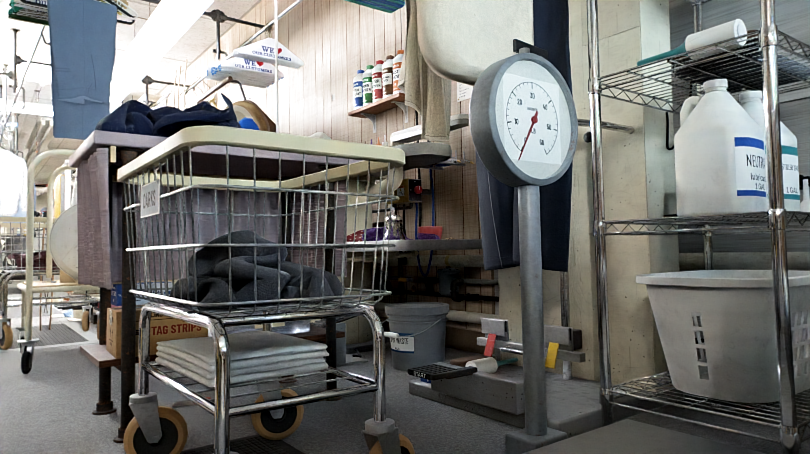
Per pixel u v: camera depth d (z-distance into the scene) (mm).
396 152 1020
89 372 2316
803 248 1560
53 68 2329
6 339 2876
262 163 1760
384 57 3179
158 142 1491
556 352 1584
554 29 1619
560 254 1583
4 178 6820
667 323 1298
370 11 3299
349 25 3485
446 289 2534
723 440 1359
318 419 1587
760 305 1161
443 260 2652
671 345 1300
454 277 2539
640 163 1666
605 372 1335
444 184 2755
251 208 2077
